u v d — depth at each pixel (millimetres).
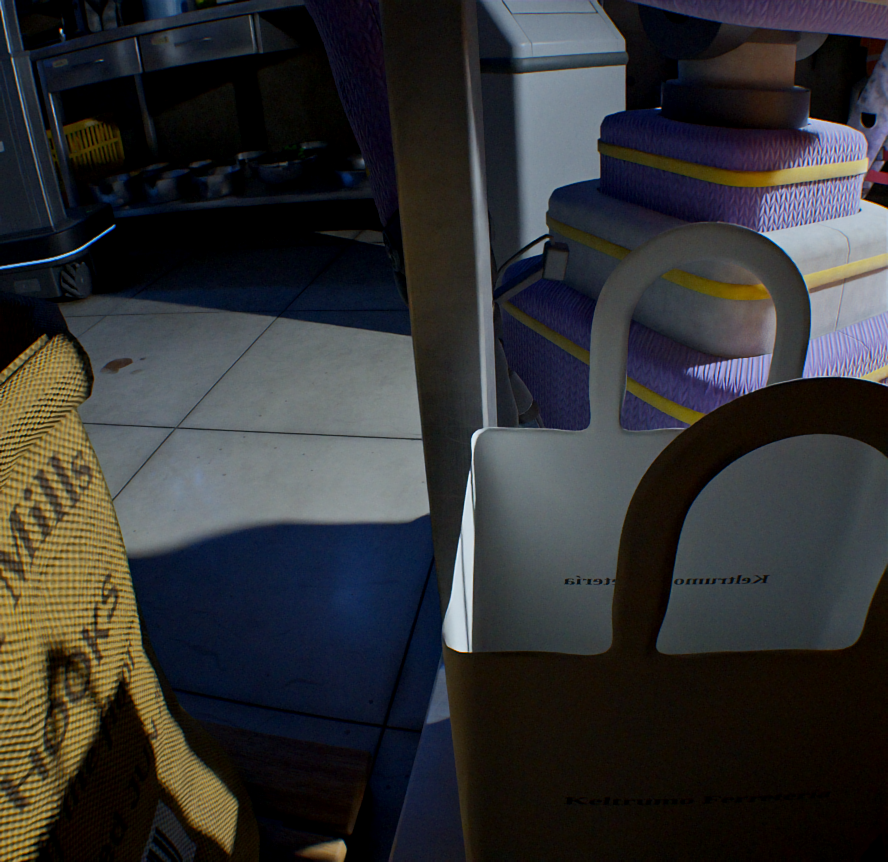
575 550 361
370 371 1522
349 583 969
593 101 1368
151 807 362
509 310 673
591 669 216
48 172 1992
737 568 355
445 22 273
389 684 814
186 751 434
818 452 312
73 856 268
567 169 1396
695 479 172
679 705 222
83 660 291
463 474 398
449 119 296
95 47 2097
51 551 285
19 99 1813
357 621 906
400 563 998
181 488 1196
